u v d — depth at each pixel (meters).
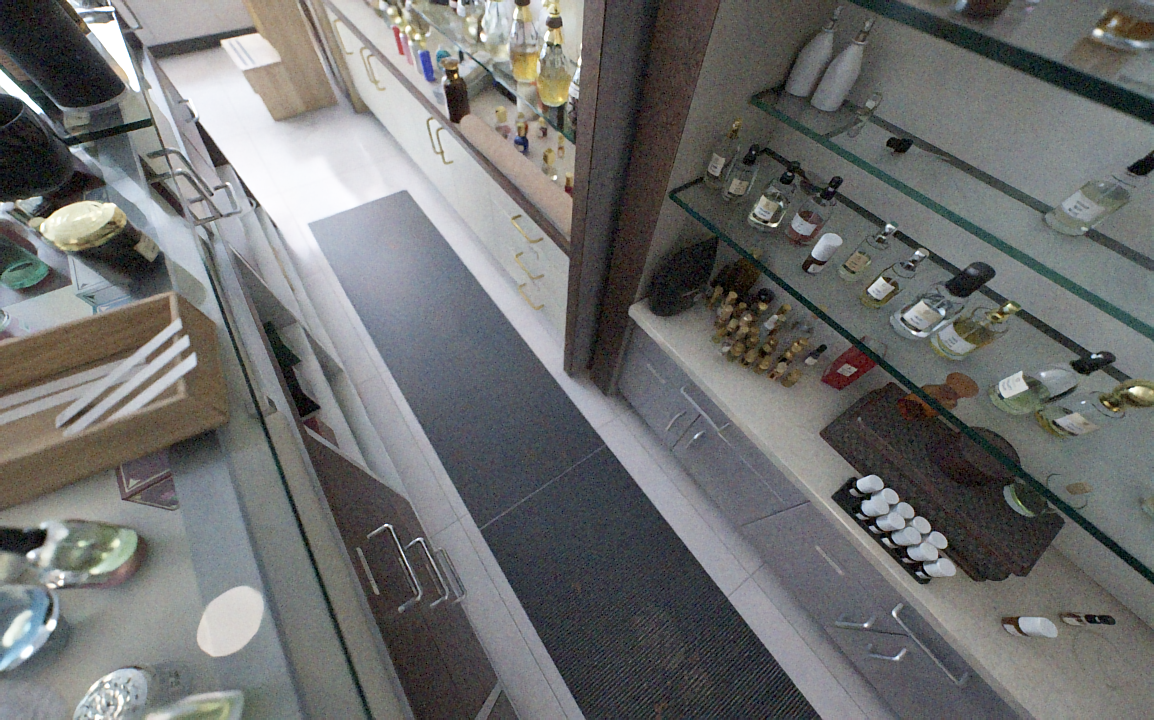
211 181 0.999
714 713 0.954
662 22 0.527
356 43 1.693
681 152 0.624
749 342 0.843
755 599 1.082
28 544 0.261
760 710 0.960
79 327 0.366
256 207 1.635
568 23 1.009
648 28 0.578
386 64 1.366
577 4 0.955
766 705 0.965
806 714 0.959
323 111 2.214
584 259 0.917
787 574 1.016
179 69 2.388
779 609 1.073
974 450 0.627
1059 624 0.632
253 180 1.894
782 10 0.525
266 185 1.879
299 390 0.850
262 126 2.120
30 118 0.482
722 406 0.824
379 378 1.383
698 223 0.829
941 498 0.645
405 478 1.213
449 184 1.595
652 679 0.983
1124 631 0.630
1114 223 0.467
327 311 1.520
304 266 1.631
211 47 2.531
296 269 1.621
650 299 0.892
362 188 1.893
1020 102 0.480
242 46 2.039
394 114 1.751
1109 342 0.517
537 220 0.996
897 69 0.555
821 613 0.974
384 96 1.741
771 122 0.706
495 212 1.329
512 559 1.107
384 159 2.013
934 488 0.651
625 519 1.172
